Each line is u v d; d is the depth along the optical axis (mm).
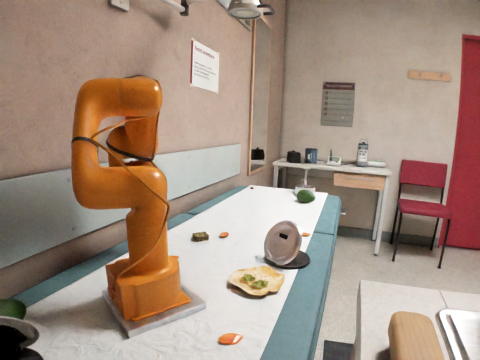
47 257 708
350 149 2850
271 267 808
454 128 2478
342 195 2965
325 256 888
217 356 473
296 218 1256
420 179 2584
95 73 793
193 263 813
